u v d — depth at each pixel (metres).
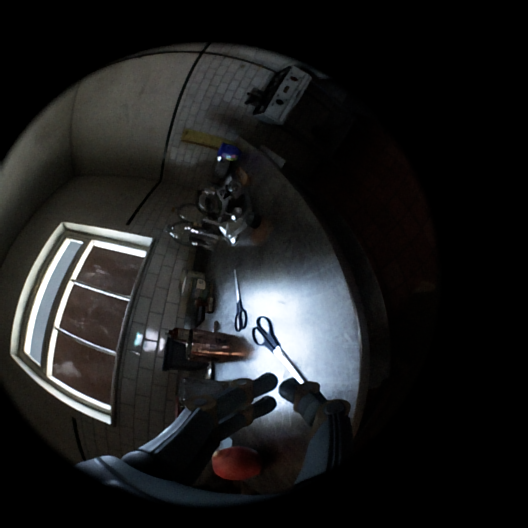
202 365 0.454
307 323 0.142
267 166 0.312
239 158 0.621
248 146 0.513
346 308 0.096
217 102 0.615
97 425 0.298
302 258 0.175
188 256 0.983
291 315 0.172
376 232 0.449
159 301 0.776
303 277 0.167
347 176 0.616
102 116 0.547
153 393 0.525
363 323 0.083
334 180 0.774
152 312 0.735
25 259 0.510
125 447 0.271
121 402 0.442
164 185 1.354
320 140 0.563
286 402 0.117
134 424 0.392
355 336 0.076
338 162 0.666
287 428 0.088
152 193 1.229
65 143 0.582
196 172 1.299
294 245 0.195
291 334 0.161
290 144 0.857
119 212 1.002
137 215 1.034
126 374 0.532
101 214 0.940
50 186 0.771
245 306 0.305
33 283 0.554
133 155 1.083
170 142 0.999
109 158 1.053
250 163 0.451
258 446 0.100
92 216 0.905
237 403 0.052
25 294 0.458
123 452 0.238
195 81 0.398
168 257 0.931
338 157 0.644
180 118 0.773
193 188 1.465
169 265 0.904
